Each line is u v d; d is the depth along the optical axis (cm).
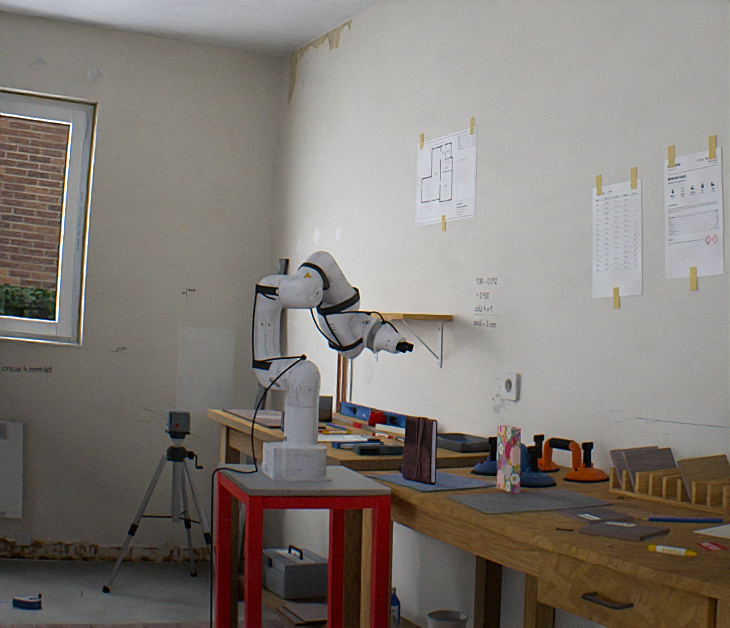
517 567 189.2
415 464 240.1
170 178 485.8
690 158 251.6
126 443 445.6
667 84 264.1
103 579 395.9
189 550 418.2
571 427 274.0
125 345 456.8
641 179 267.1
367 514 247.2
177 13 457.0
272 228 504.0
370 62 429.3
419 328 358.4
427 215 365.7
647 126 268.5
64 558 417.0
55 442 429.6
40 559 411.7
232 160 503.0
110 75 482.1
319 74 477.9
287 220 487.2
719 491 201.2
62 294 454.0
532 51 322.8
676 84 260.9
